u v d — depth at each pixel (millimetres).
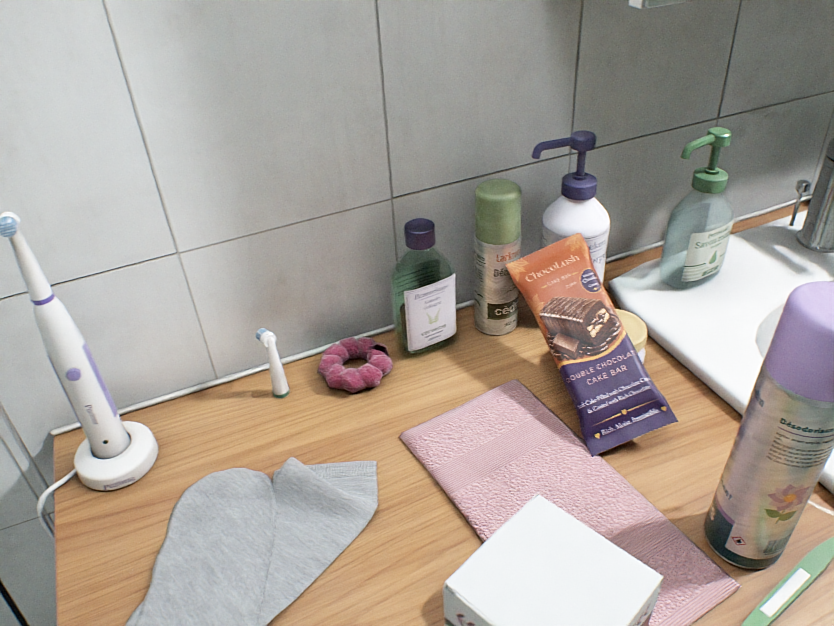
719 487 475
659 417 563
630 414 567
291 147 575
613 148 721
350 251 656
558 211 654
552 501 532
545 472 555
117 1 465
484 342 700
